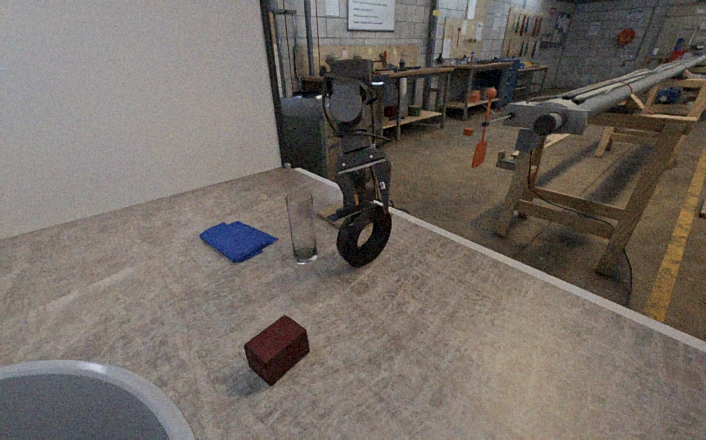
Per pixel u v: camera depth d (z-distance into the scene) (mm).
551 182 3018
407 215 881
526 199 2301
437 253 709
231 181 1138
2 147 748
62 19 737
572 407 400
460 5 5449
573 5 8720
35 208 827
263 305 575
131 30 823
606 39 8556
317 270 663
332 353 480
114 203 939
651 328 509
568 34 9108
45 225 853
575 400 408
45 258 725
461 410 400
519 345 485
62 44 751
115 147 891
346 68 588
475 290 598
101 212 926
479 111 6488
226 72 1009
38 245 777
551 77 9514
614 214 1929
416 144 4335
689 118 1466
